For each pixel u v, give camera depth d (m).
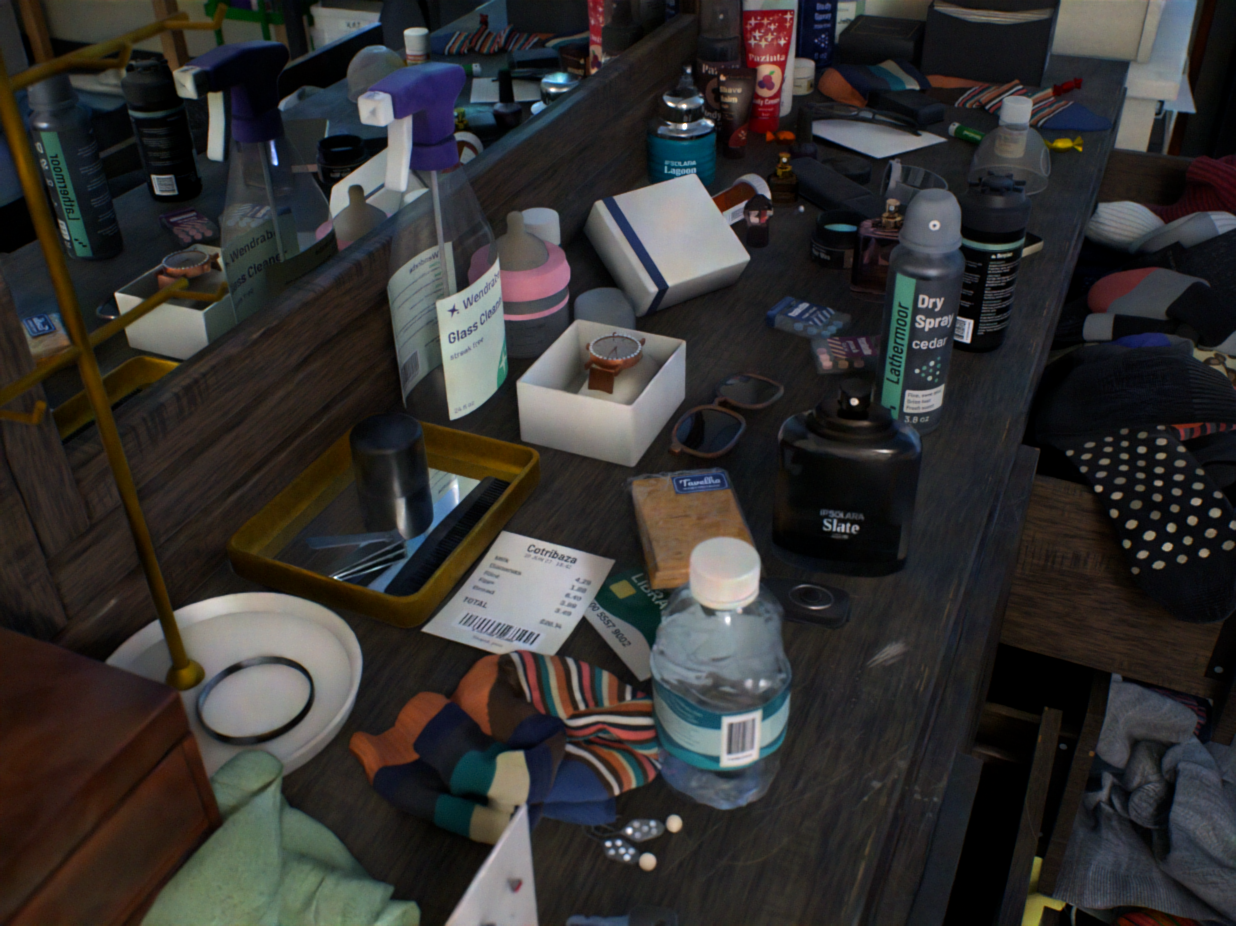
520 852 0.496
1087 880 1.398
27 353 0.619
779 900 0.569
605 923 0.559
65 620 0.670
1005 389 0.931
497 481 0.832
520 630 0.720
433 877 0.583
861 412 0.707
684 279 1.019
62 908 0.469
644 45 1.280
